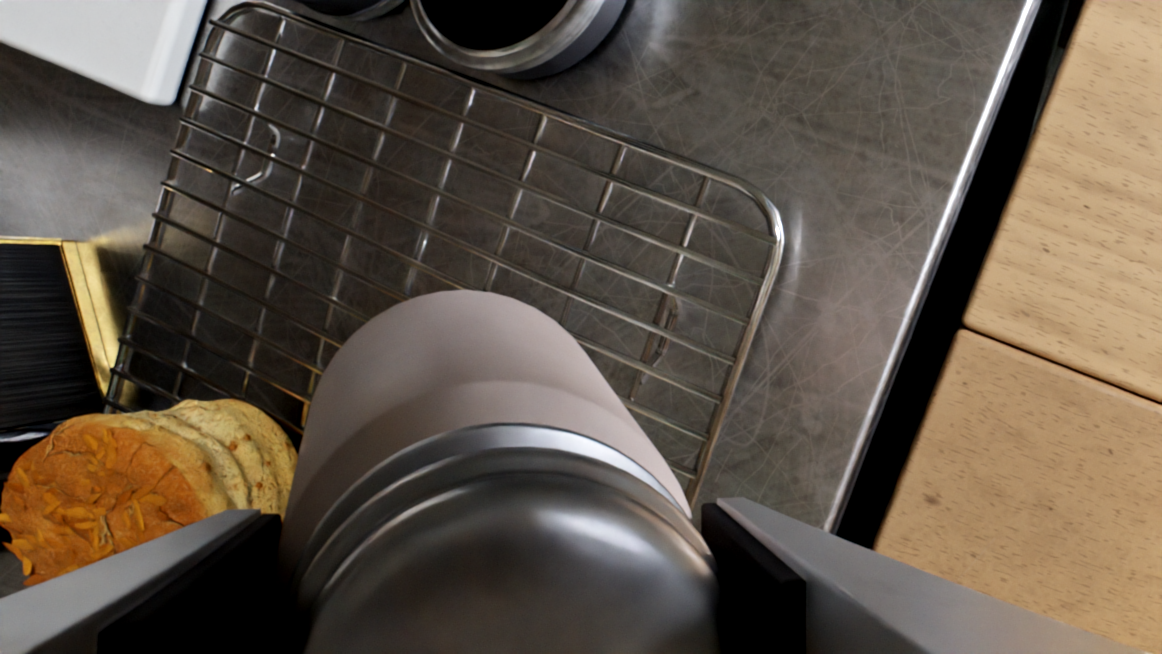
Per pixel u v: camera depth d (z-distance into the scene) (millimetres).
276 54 265
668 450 262
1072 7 1125
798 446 260
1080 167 251
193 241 271
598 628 61
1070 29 1125
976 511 257
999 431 256
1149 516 254
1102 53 249
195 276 271
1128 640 257
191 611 51
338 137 265
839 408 258
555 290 262
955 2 250
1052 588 257
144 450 205
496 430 69
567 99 259
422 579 53
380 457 71
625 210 259
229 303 271
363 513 56
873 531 919
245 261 251
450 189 263
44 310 261
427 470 60
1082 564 256
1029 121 754
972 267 753
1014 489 256
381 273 266
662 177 258
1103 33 248
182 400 256
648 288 260
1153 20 247
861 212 255
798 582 67
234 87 267
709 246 258
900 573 66
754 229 240
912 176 254
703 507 93
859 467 268
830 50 253
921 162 253
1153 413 253
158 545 57
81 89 271
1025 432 255
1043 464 256
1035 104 734
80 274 273
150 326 274
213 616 55
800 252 257
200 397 274
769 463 261
